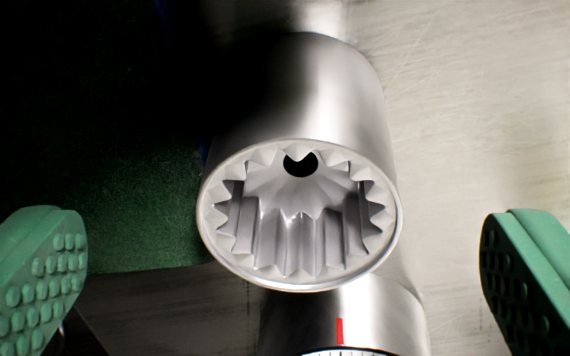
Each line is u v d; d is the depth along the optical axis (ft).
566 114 0.562
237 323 0.768
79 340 1.062
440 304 0.729
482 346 0.773
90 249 0.550
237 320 0.765
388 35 0.524
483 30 0.517
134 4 0.407
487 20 0.511
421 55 0.534
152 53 0.429
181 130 0.469
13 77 0.445
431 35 0.522
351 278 0.477
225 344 0.796
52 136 0.476
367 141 0.422
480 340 0.766
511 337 0.310
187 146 0.478
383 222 0.445
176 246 0.543
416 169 0.609
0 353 0.277
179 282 0.727
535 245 0.308
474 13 0.508
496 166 0.602
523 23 0.511
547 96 0.552
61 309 0.339
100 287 0.739
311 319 0.642
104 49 0.428
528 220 0.330
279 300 0.696
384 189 0.426
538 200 0.625
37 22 0.418
